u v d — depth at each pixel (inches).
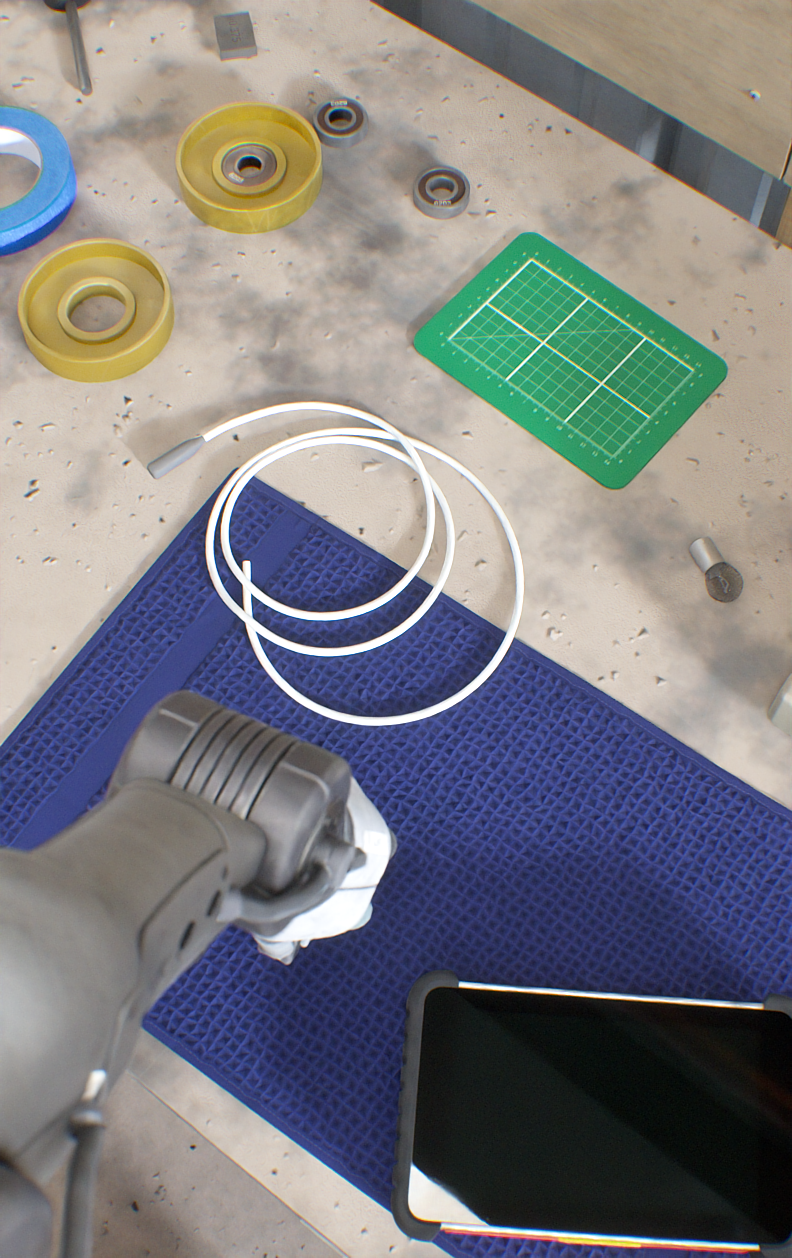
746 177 54.61
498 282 43.15
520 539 40.23
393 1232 33.82
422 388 41.95
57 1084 13.69
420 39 46.79
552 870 36.81
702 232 43.98
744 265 43.55
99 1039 14.20
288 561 39.87
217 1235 67.61
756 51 39.18
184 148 44.23
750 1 38.02
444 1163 33.01
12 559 40.03
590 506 40.59
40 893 14.27
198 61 46.46
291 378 42.08
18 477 40.95
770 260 43.62
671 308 42.97
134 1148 69.02
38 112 45.73
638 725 38.18
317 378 42.08
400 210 44.25
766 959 35.99
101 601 39.57
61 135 44.06
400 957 36.04
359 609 39.15
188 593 39.54
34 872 14.50
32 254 43.70
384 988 35.76
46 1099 13.59
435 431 41.44
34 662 38.94
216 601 39.45
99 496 40.72
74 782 37.64
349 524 40.39
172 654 38.91
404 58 46.48
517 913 36.42
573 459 40.99
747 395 41.90
